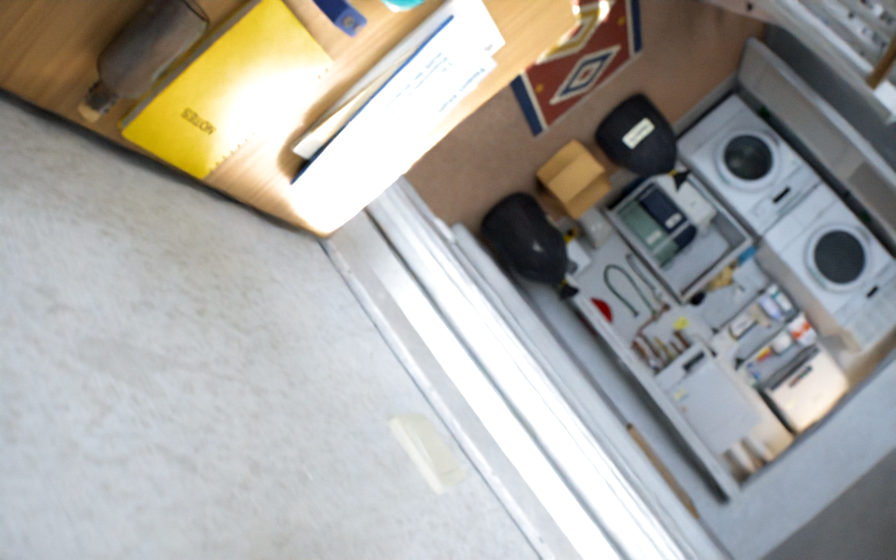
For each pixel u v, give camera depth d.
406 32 0.512
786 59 3.506
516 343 1.603
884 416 3.080
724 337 4.139
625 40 2.487
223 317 0.414
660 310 4.263
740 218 3.929
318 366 0.492
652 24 2.521
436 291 1.690
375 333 0.684
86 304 0.293
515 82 2.252
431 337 1.621
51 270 0.284
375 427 0.500
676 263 4.530
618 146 3.004
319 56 0.458
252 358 0.409
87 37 0.332
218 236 0.502
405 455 0.509
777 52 3.544
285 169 0.565
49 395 0.230
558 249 3.027
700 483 3.372
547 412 1.518
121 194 0.403
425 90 0.577
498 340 1.608
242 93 0.440
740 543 3.232
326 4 0.400
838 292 3.523
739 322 4.114
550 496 1.442
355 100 0.534
